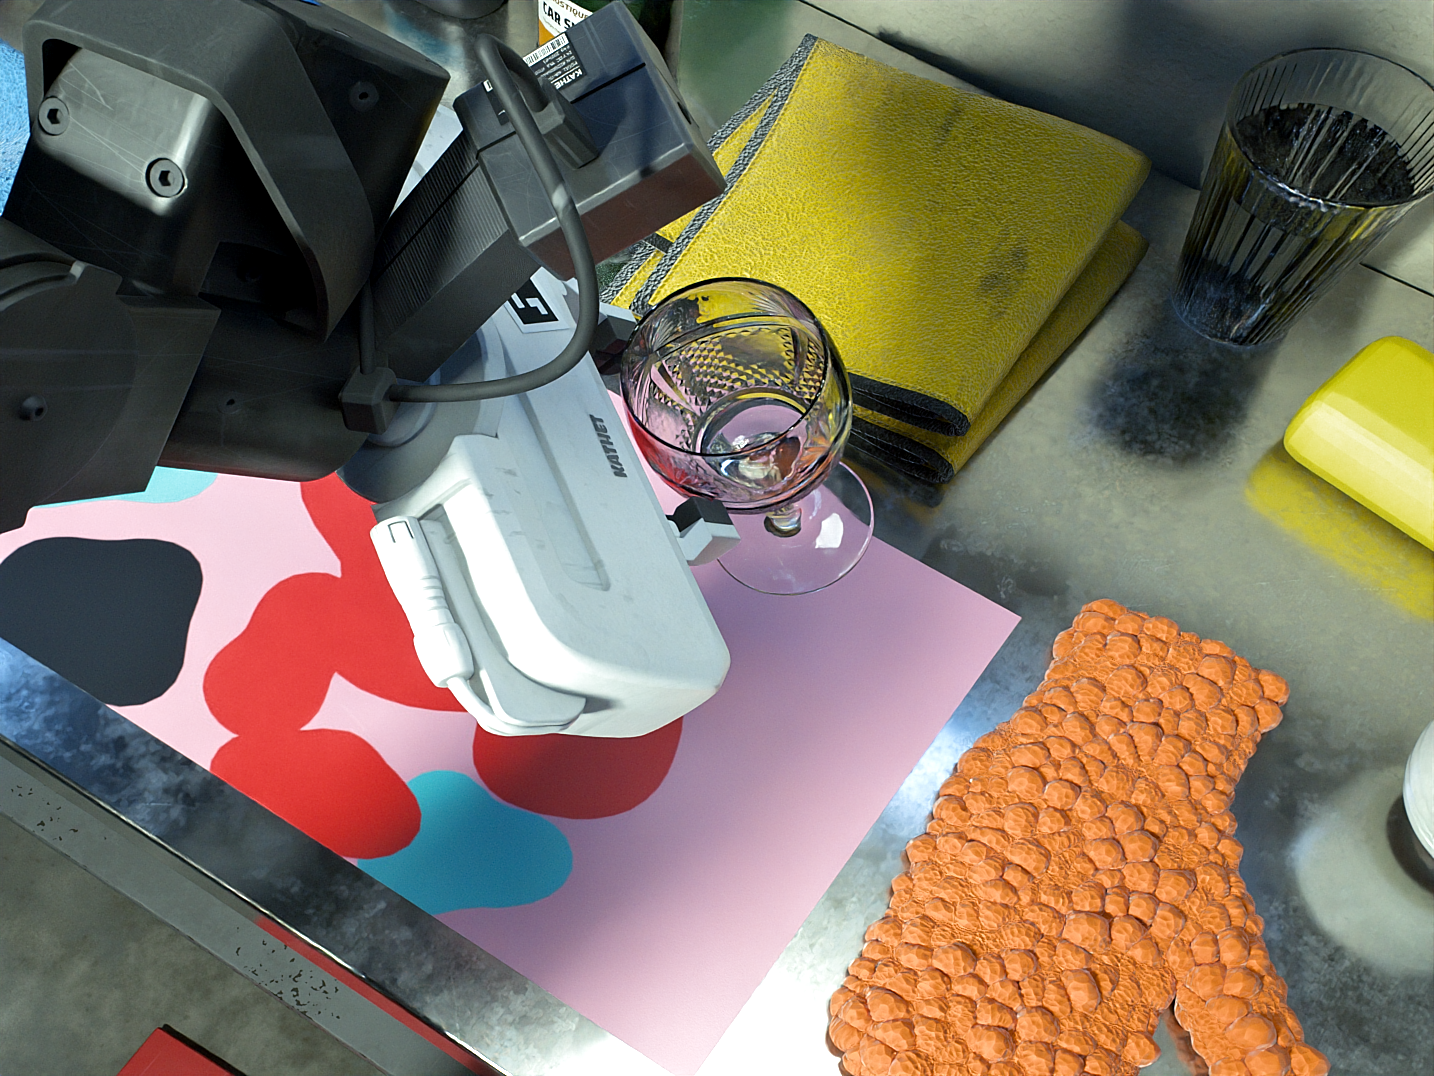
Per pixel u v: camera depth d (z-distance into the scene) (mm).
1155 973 606
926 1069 579
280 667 664
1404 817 659
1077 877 619
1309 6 716
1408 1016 621
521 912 620
